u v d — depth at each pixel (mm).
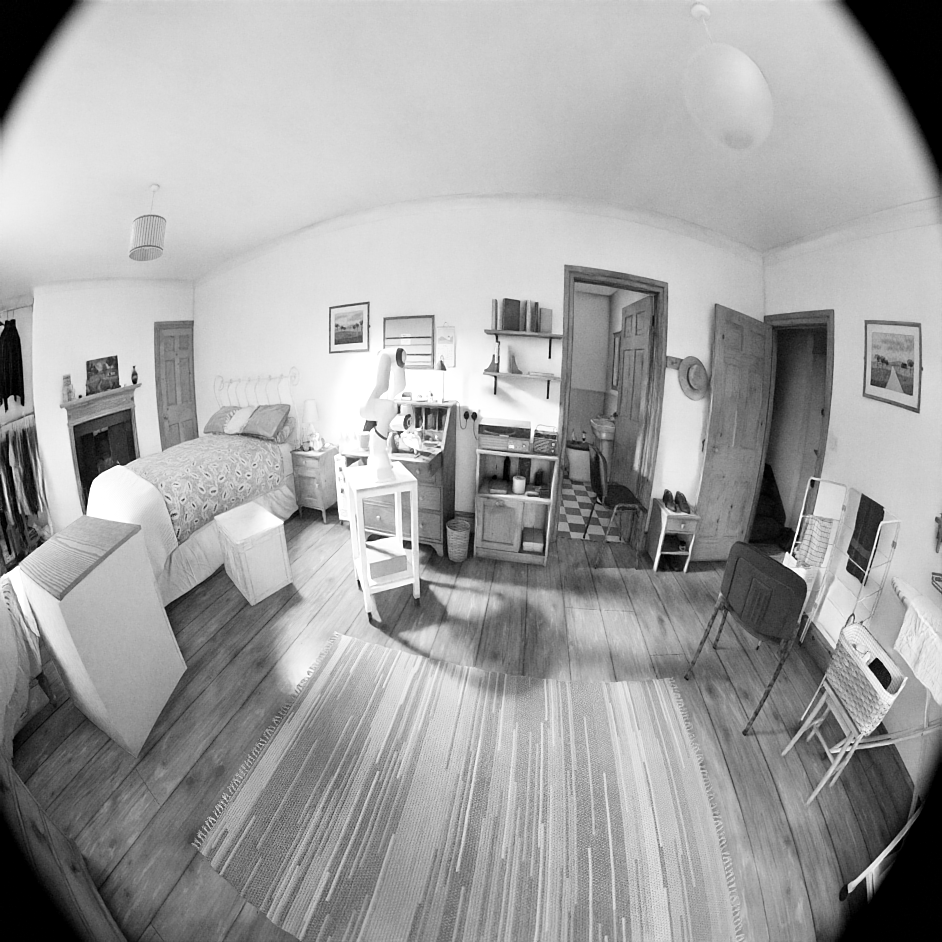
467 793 990
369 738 1185
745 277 1896
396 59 898
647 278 2188
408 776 1044
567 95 1065
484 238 2461
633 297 3246
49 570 462
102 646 616
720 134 476
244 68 658
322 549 2627
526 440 2354
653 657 1562
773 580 858
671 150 1187
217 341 3379
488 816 899
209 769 799
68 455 1580
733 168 1023
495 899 604
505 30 731
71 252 896
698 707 1163
